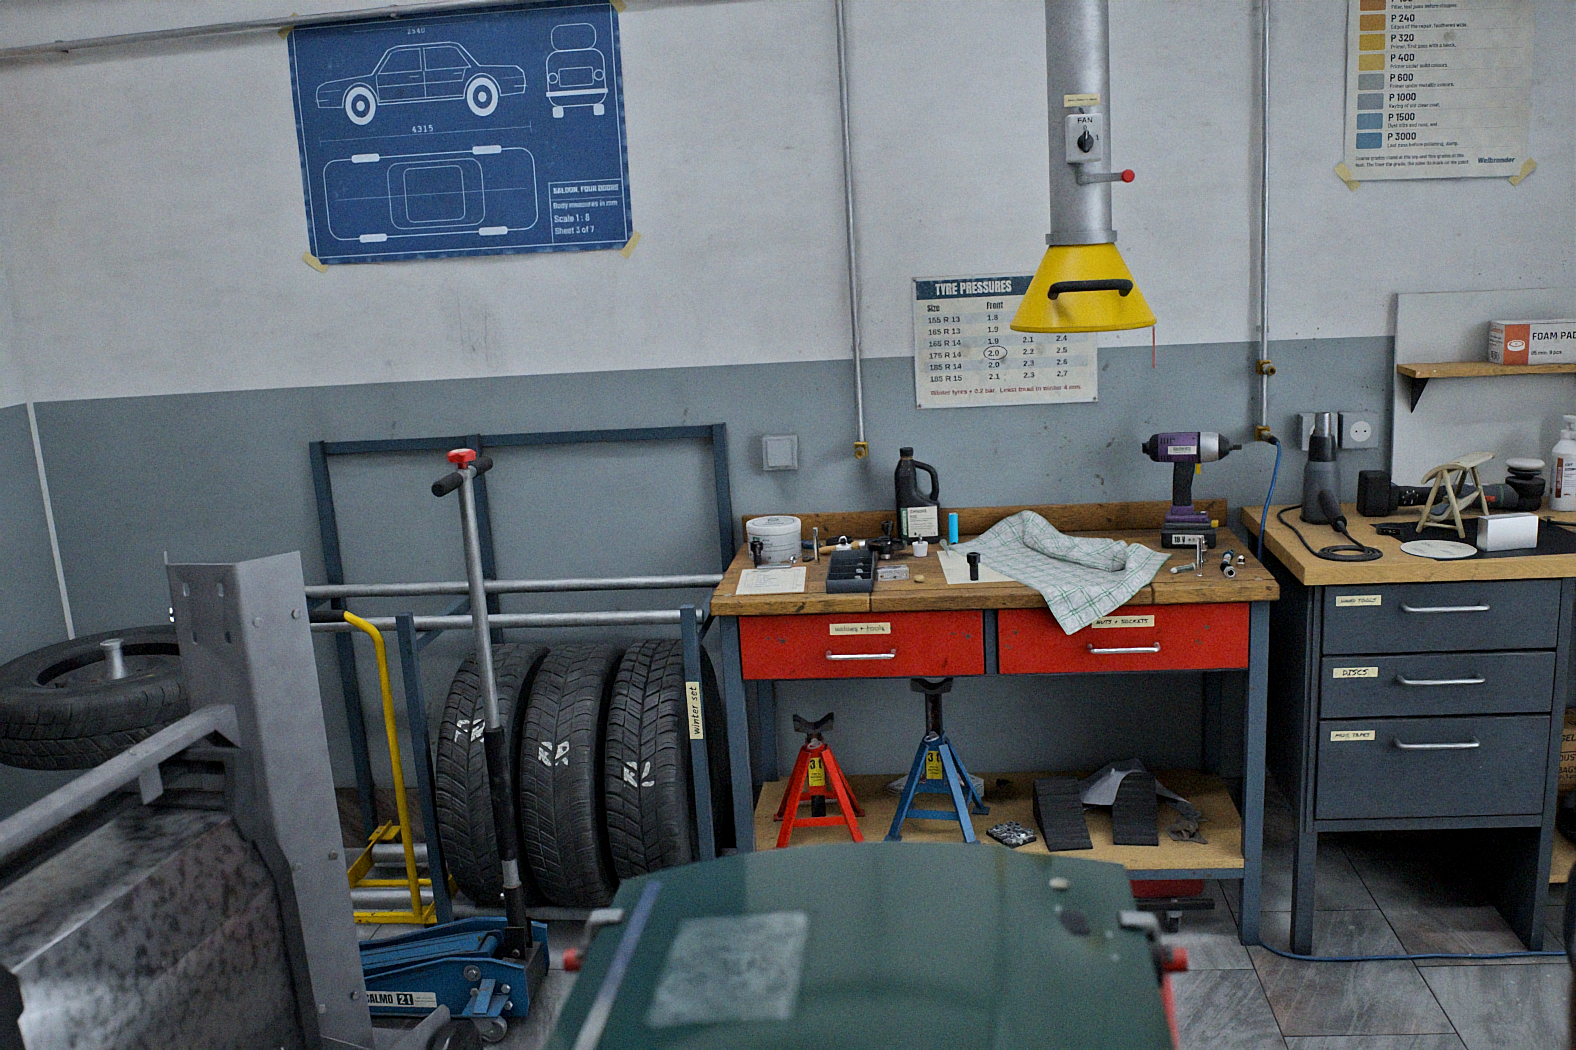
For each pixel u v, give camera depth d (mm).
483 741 2950
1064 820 3074
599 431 3354
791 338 3277
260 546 3548
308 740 2287
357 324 3381
